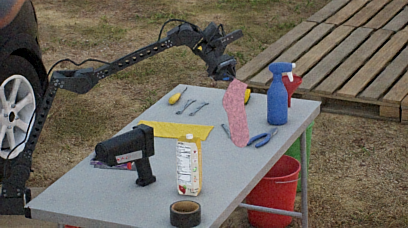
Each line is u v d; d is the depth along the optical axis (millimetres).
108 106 6643
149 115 4461
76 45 7753
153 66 7302
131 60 3893
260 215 5105
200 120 4399
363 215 5224
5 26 5448
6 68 5542
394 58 7343
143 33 7978
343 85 6888
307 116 4415
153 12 8467
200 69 7226
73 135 6236
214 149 4128
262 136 4217
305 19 8131
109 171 3966
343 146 6008
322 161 5830
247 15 8337
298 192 5491
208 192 3788
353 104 6584
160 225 3569
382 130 6204
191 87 4751
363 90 6799
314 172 5705
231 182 3858
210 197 3751
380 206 5328
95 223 3630
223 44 3792
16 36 5531
